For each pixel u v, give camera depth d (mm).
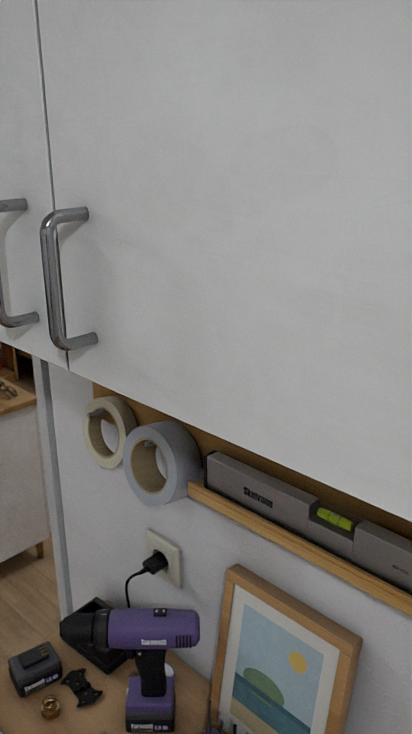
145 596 1133
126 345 465
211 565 968
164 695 959
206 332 401
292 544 739
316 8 291
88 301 485
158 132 384
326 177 311
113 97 403
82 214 450
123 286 449
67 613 1394
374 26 274
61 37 423
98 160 431
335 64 292
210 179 364
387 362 314
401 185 285
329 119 301
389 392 318
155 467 939
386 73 276
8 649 2249
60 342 465
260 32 315
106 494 1134
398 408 317
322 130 305
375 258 304
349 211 307
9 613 2415
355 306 319
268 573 878
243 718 922
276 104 320
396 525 681
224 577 952
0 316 517
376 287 308
